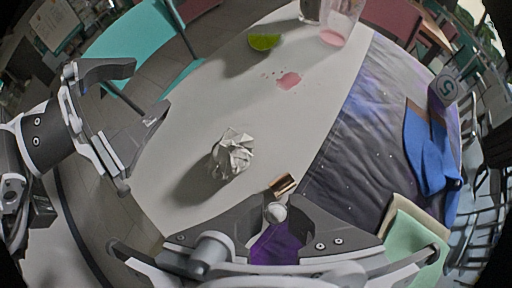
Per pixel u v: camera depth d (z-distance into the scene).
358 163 0.189
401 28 0.441
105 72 0.132
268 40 0.245
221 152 0.176
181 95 0.255
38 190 0.067
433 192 0.137
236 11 1.687
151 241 0.803
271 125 0.220
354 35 0.294
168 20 0.487
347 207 0.170
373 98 0.224
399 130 0.198
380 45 0.280
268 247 0.162
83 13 2.142
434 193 0.141
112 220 0.856
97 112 1.285
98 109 1.299
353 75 0.245
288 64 0.261
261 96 0.239
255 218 0.110
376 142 0.196
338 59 0.262
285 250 0.159
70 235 0.665
